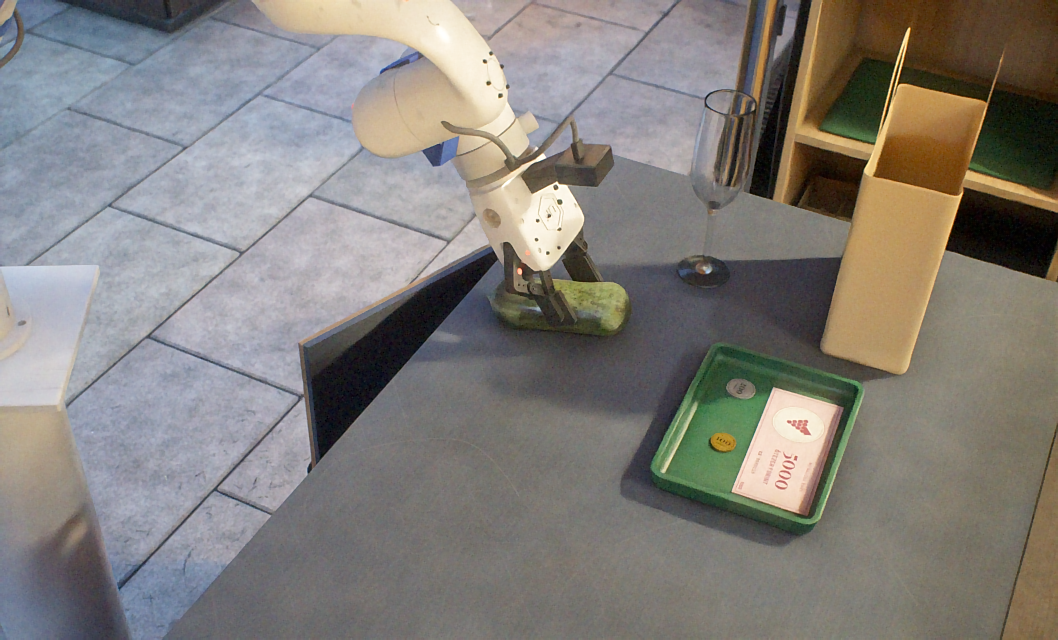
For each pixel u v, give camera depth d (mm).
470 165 1200
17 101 3342
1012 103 2561
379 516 1119
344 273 2837
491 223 1227
